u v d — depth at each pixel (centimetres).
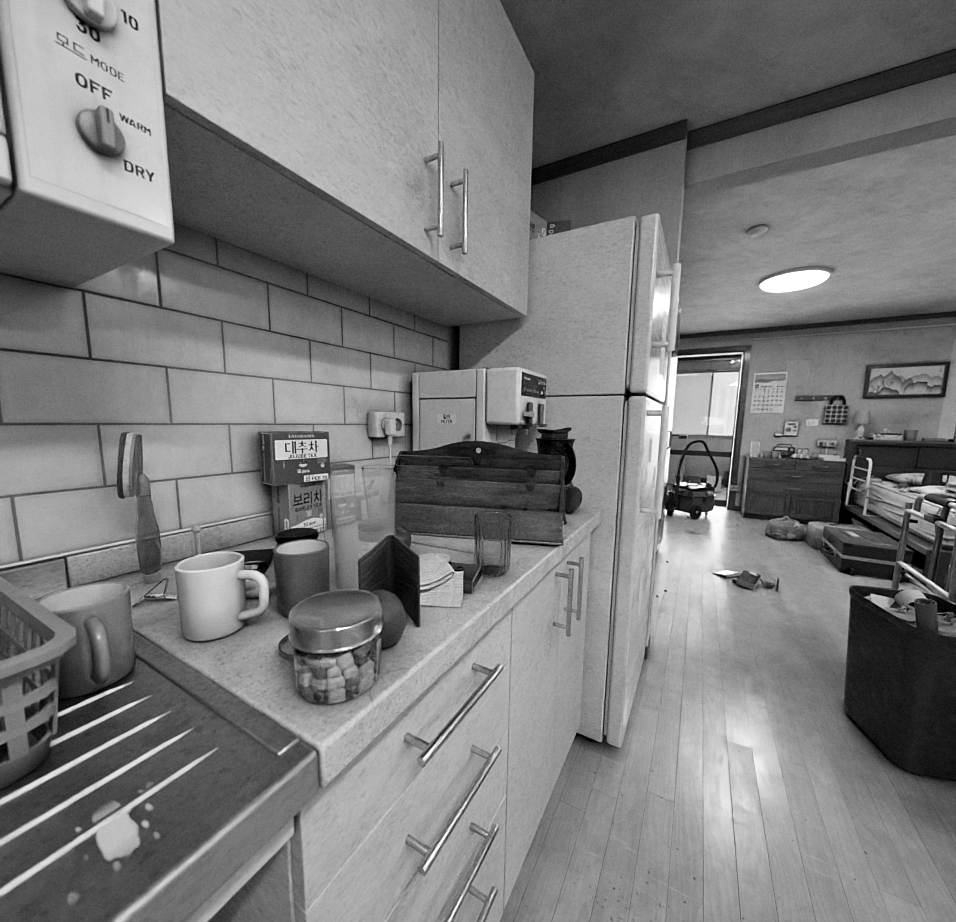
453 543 84.3
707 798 118.5
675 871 99.0
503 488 87.3
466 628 51.4
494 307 117.2
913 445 413.1
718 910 91.2
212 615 46.2
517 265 118.0
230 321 78.2
